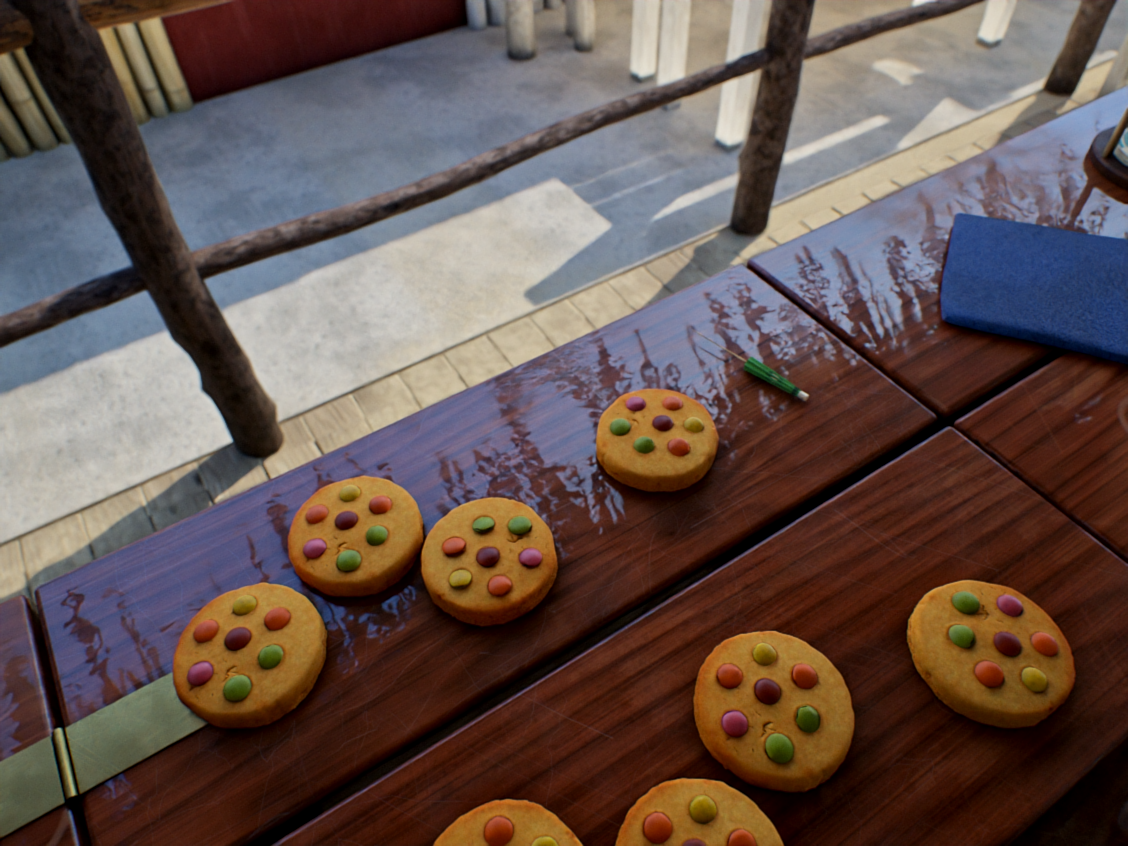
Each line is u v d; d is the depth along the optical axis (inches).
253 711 16.41
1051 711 16.17
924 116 120.26
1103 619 17.92
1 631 18.32
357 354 89.59
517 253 100.82
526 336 90.96
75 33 49.58
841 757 15.60
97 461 80.39
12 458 80.89
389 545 18.86
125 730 16.73
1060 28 138.30
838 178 110.48
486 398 22.70
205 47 123.39
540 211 106.58
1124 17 140.54
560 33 141.31
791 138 117.06
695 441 20.70
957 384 22.65
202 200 110.00
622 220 104.87
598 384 22.96
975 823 15.27
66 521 75.80
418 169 113.86
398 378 87.30
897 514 19.85
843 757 15.66
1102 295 24.31
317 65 134.34
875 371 23.05
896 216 27.87
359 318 93.51
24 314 60.37
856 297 25.15
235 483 78.22
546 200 108.20
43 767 16.28
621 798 15.69
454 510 19.53
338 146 118.36
